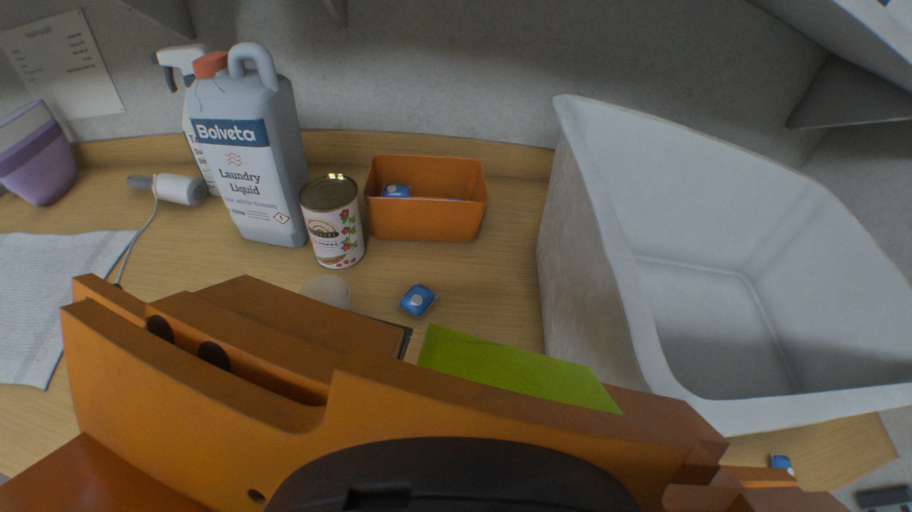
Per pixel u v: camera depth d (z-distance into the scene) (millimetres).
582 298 270
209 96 280
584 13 401
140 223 455
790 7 229
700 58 426
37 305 315
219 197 515
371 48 453
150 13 295
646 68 456
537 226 543
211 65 272
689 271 511
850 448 301
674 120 523
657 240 491
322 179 399
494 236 516
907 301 228
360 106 531
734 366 391
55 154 435
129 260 403
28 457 200
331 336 59
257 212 404
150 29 374
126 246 413
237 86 285
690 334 423
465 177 526
